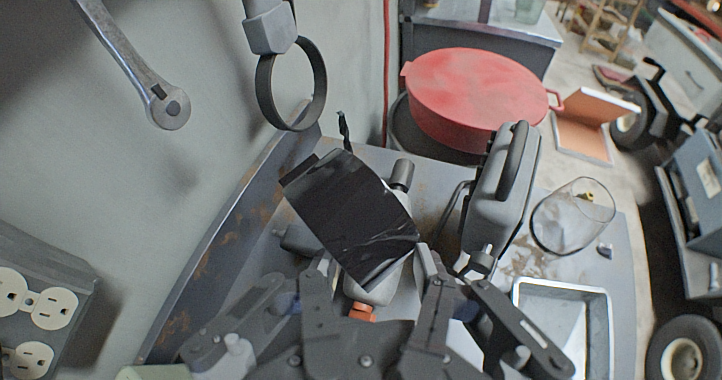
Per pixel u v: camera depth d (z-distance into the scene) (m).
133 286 0.195
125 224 0.180
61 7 0.085
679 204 0.780
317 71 0.307
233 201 0.298
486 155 0.225
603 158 1.348
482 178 0.198
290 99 0.378
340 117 0.276
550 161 1.402
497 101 0.481
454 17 0.721
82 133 0.130
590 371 0.192
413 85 0.556
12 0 0.053
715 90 0.515
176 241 0.241
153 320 0.221
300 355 0.069
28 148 0.094
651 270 0.890
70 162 0.125
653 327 0.734
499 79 0.525
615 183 1.231
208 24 0.204
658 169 0.931
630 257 0.257
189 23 0.185
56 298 0.095
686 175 0.722
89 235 0.148
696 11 1.255
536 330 0.070
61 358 0.100
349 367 0.064
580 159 1.376
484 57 0.591
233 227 0.303
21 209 0.094
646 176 1.209
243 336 0.082
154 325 0.215
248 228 0.333
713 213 0.529
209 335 0.072
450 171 0.389
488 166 0.203
